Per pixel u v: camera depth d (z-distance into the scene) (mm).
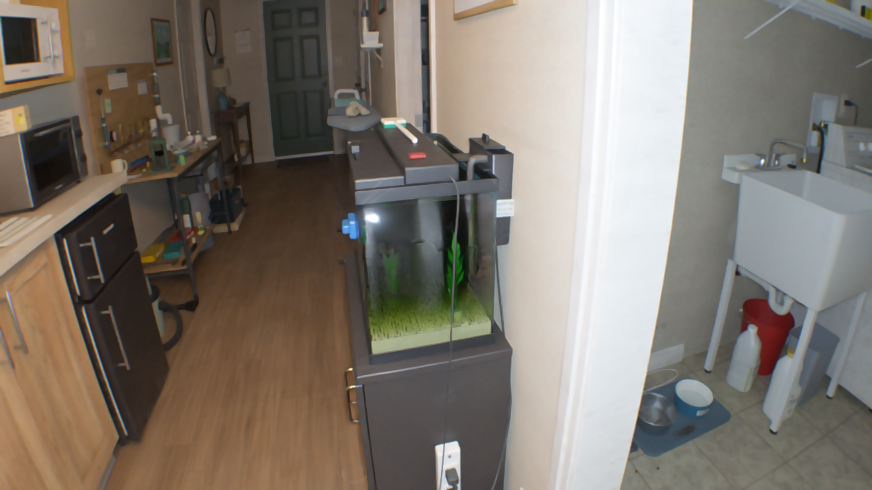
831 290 1315
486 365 894
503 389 927
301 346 2201
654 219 584
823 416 1572
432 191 772
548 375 787
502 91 878
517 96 809
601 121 541
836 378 1621
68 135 1393
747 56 1611
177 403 1765
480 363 888
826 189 1674
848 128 1617
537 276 801
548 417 799
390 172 768
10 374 857
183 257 2672
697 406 1646
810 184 1760
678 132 552
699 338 2043
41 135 1160
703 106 1621
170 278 2870
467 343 892
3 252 864
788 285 1449
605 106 528
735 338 2147
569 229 669
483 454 974
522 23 750
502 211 879
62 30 1371
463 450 953
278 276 2910
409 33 2152
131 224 1646
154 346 1766
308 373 2009
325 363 2081
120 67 2458
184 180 3926
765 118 1742
